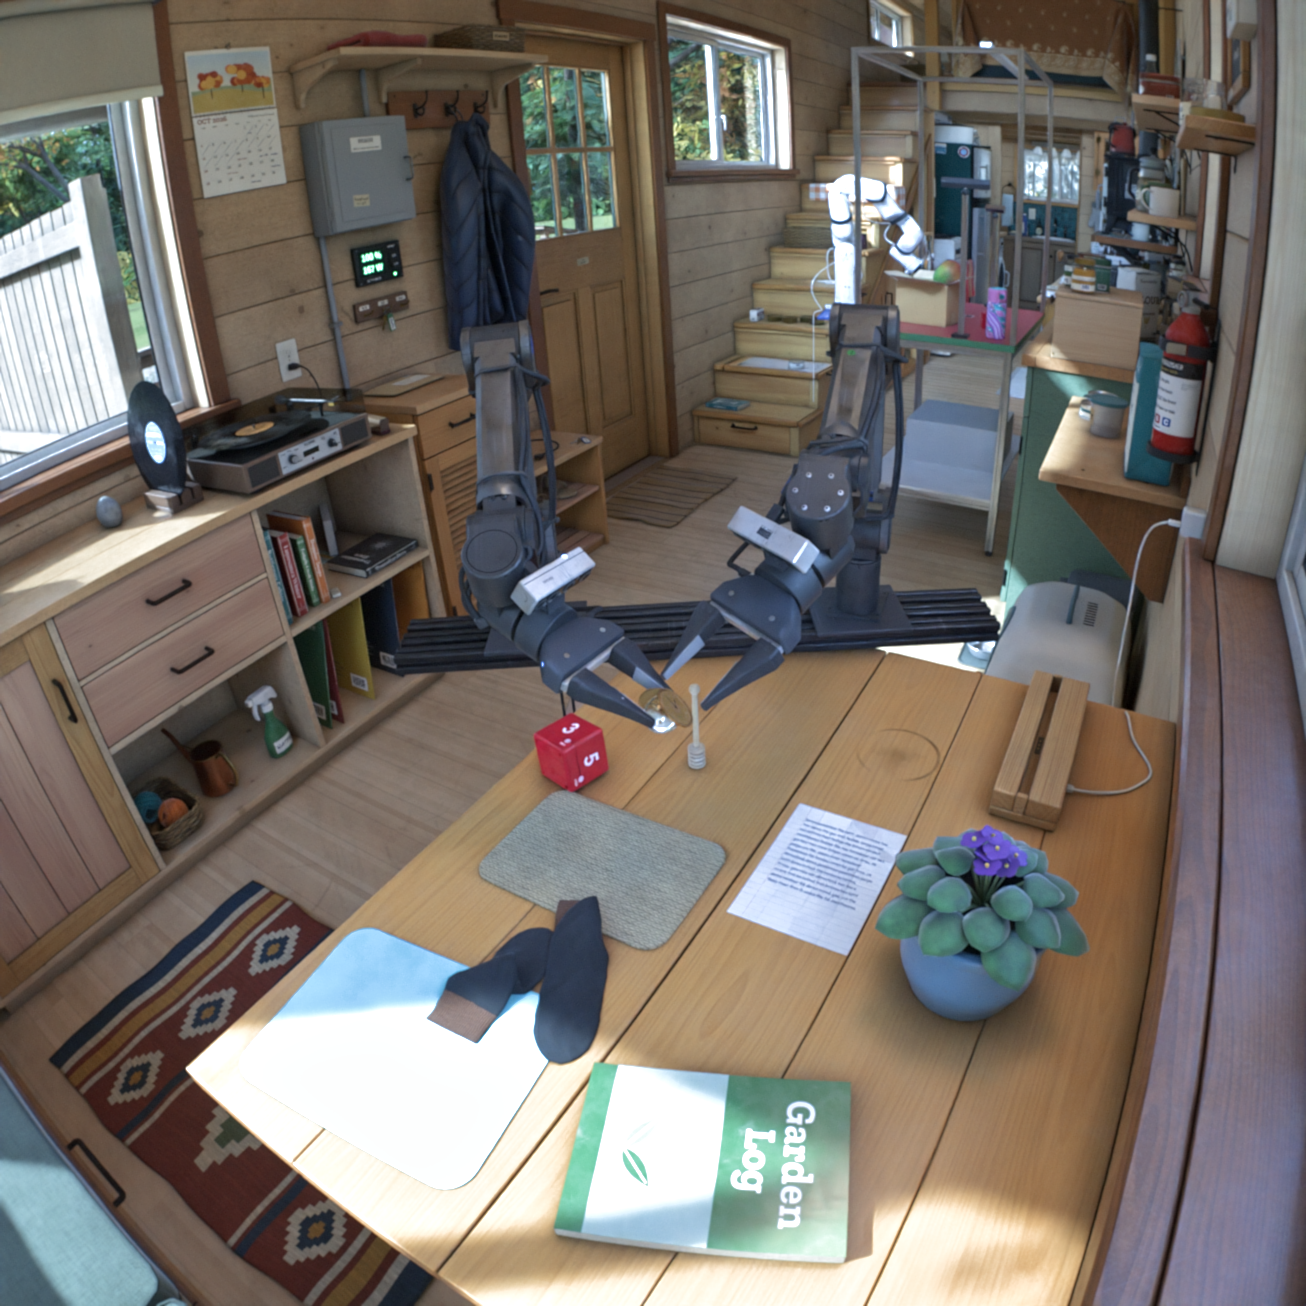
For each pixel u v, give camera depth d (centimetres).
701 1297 50.1
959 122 609.4
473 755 229.6
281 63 188.7
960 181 250.0
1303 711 66.9
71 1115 133.3
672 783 98.4
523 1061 68.0
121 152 170.3
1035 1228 51.2
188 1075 143.8
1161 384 130.9
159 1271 74.5
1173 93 171.6
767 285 456.0
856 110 252.0
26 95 131.9
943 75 570.6
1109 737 99.1
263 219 203.7
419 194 248.3
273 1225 118.6
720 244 420.9
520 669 265.3
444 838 92.6
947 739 101.5
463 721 243.4
